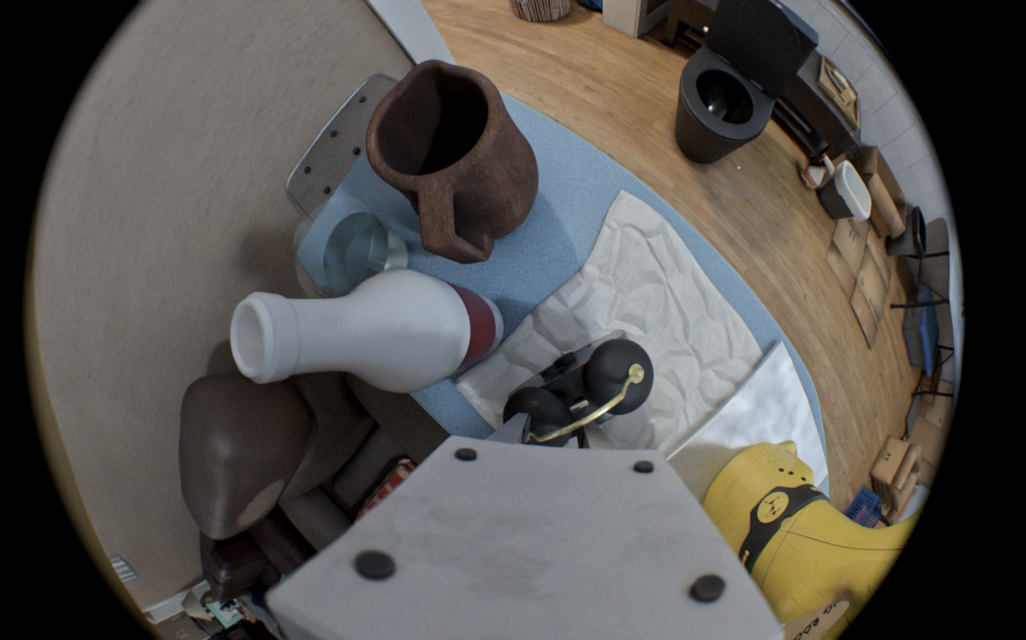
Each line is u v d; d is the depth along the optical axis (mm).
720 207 1049
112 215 192
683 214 1093
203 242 447
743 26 426
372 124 204
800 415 253
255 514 489
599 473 74
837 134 542
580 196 341
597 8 1115
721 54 629
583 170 340
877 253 709
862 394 762
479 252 259
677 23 851
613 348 205
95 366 228
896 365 626
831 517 96
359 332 140
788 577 89
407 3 391
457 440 96
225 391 414
